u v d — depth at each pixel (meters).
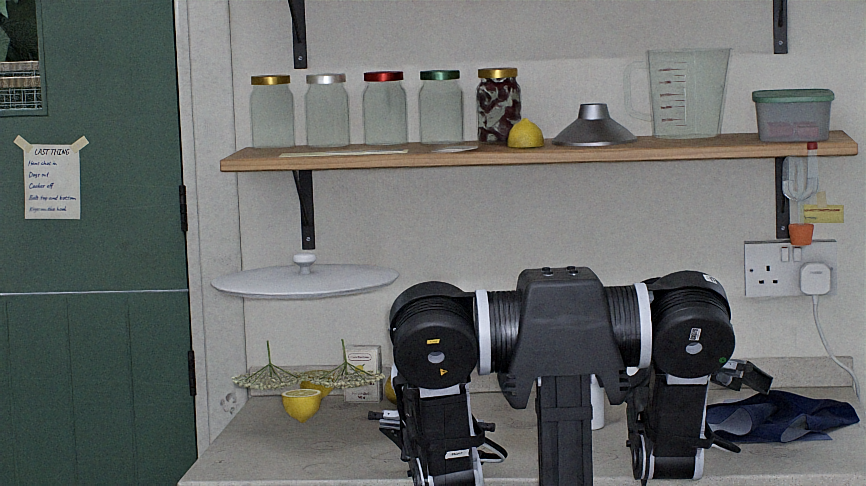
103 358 3.596
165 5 3.500
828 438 3.108
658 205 3.469
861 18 3.395
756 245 3.423
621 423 3.263
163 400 3.596
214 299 3.542
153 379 3.593
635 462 2.682
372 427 3.298
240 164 3.300
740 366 2.842
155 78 3.519
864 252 3.447
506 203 3.491
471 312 2.559
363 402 3.480
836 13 3.398
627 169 3.465
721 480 2.922
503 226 3.497
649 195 3.468
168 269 3.563
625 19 3.431
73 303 3.587
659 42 3.432
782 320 3.475
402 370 2.518
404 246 3.519
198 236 3.548
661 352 2.524
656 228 3.474
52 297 3.589
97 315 3.586
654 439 2.628
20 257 3.584
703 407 2.604
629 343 2.512
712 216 3.462
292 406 3.058
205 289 3.541
